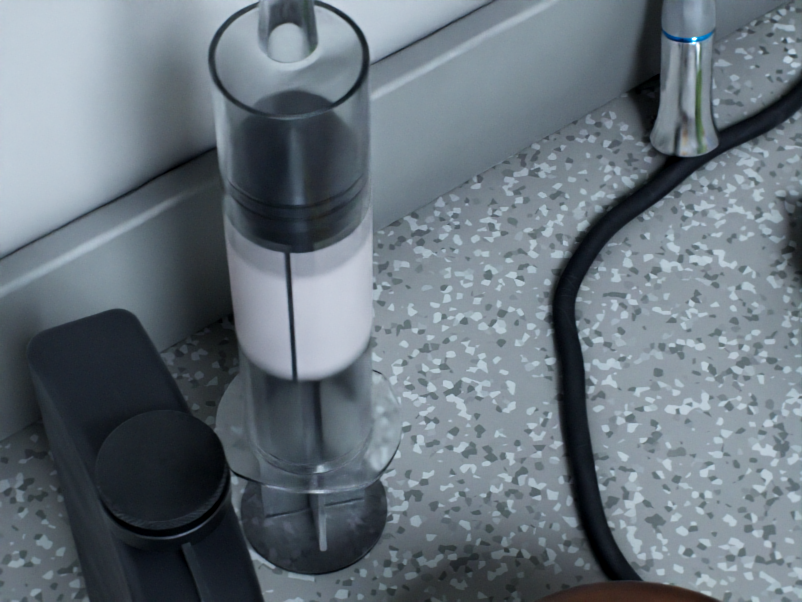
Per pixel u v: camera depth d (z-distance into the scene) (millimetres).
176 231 507
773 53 607
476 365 543
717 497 521
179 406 391
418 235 568
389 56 526
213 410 534
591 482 516
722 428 532
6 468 524
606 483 523
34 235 493
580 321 551
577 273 554
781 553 512
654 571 508
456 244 566
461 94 543
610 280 559
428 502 519
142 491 363
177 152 504
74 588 504
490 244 566
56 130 470
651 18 575
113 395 393
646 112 594
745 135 583
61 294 497
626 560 505
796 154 585
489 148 572
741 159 584
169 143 499
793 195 577
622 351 546
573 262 556
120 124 482
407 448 528
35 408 526
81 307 506
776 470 525
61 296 497
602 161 583
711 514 518
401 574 507
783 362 544
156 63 474
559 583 506
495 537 513
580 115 590
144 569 371
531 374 541
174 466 365
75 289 499
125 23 458
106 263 499
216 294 539
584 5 549
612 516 517
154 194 499
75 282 497
